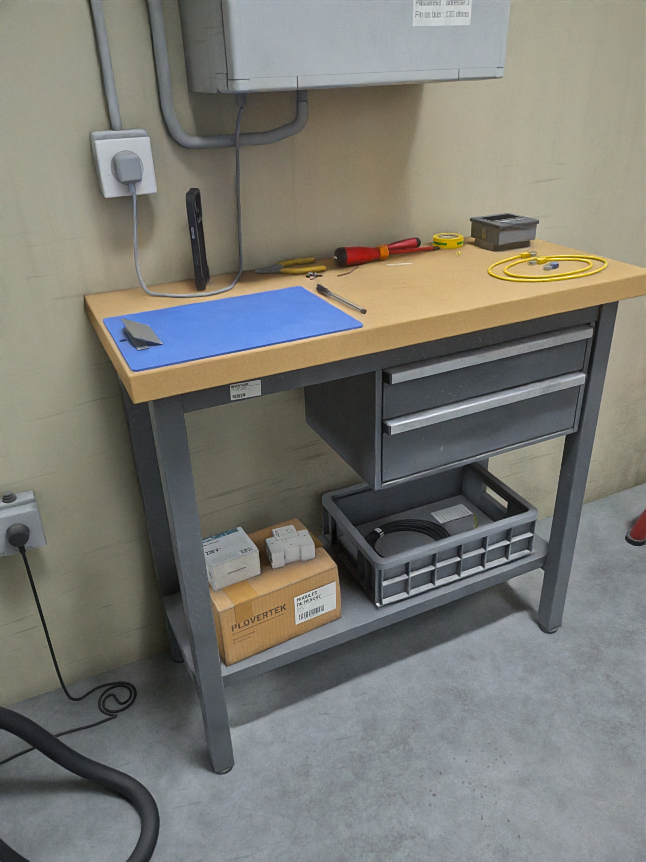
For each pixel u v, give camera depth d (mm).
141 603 1488
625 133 1512
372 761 1305
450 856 1144
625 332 1785
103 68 1021
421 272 1207
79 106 1044
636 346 1827
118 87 1056
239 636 1248
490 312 1044
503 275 1172
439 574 1428
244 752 1332
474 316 1034
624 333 1785
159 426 931
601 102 1450
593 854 1138
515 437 1252
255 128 1169
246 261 1262
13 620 1370
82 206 1105
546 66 1358
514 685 1451
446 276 1179
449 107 1306
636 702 1402
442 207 1392
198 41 998
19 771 1313
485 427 1208
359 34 947
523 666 1495
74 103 1040
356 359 1029
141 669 1526
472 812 1209
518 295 1070
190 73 1067
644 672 1469
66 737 1376
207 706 1198
